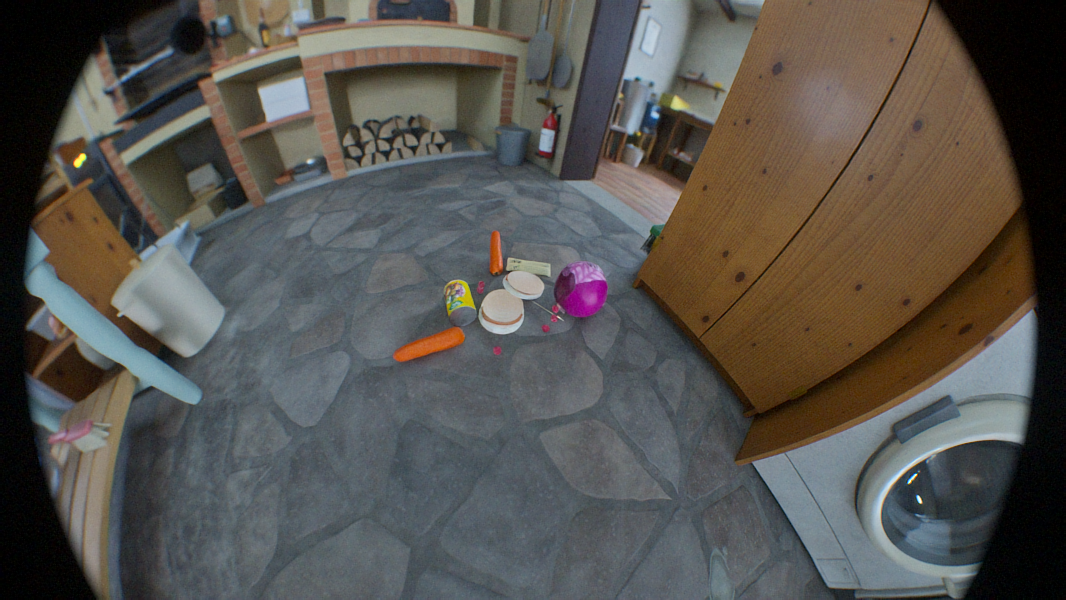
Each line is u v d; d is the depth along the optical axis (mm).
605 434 476
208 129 545
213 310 401
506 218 1001
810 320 320
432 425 437
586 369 576
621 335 667
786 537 297
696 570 287
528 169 1556
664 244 627
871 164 128
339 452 355
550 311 682
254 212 881
